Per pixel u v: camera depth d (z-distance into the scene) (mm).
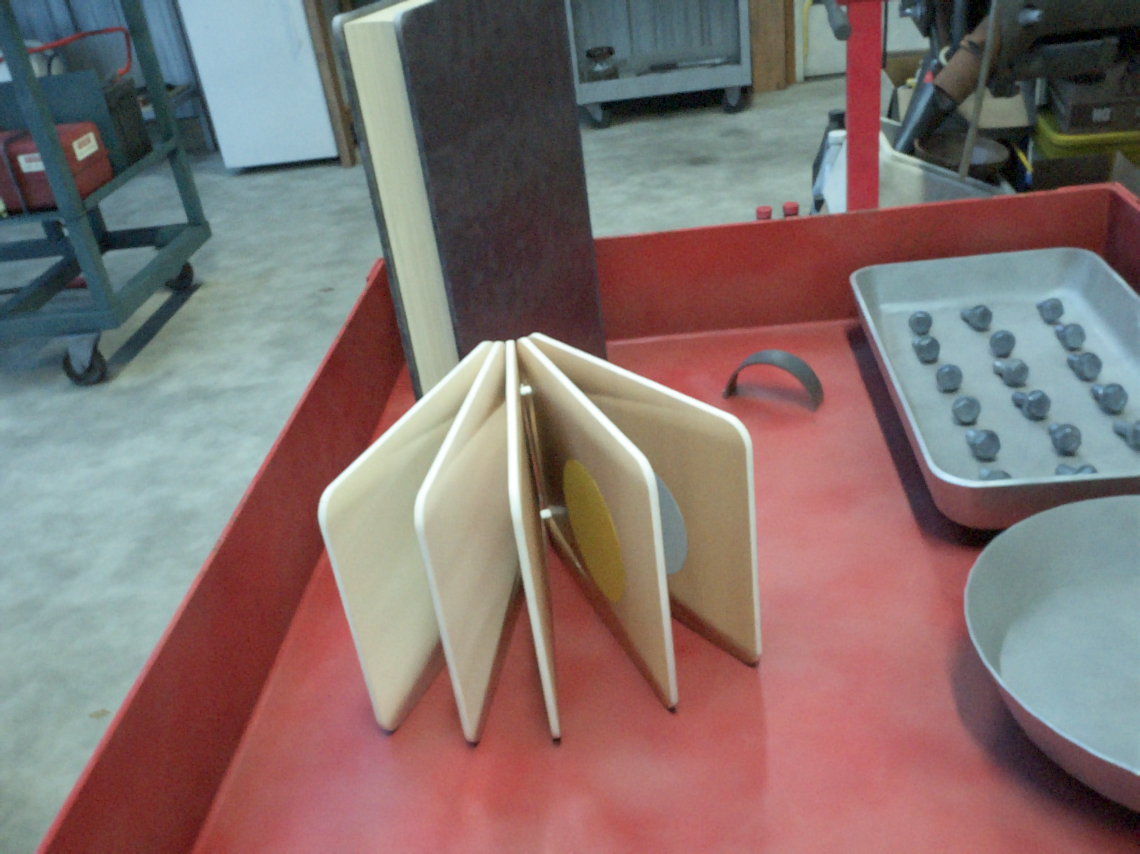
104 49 4767
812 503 512
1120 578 416
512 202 537
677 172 3685
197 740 387
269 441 2369
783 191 3370
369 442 616
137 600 1912
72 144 2545
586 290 629
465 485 397
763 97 4419
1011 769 364
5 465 2435
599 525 420
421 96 457
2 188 2562
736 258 661
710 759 384
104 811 325
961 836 344
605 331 691
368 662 394
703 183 3544
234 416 2499
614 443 373
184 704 379
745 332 682
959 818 350
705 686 416
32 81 2388
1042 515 413
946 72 1710
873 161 2063
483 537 418
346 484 371
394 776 397
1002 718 383
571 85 587
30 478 2365
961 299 640
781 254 657
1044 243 643
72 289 3445
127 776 340
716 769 380
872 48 1961
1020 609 407
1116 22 1671
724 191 3445
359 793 392
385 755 407
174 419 2527
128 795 339
